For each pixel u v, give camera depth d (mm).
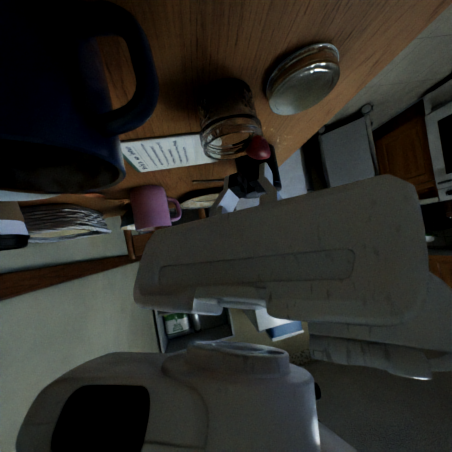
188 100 214
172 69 175
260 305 129
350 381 1939
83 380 83
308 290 101
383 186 101
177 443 77
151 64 107
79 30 115
